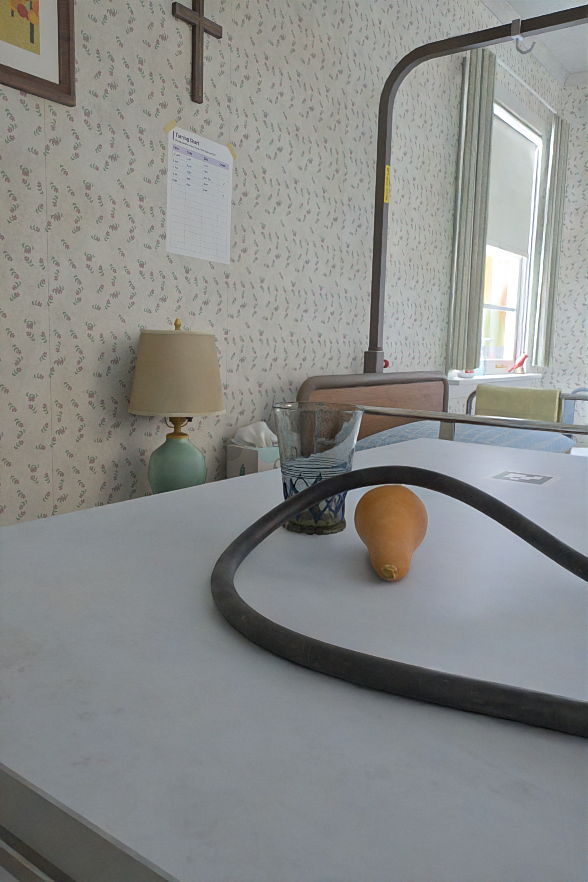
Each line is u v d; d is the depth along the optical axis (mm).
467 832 289
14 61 1261
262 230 1867
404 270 2513
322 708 383
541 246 3665
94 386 1485
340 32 2053
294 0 1873
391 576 569
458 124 2737
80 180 1405
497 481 1034
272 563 628
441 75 2582
